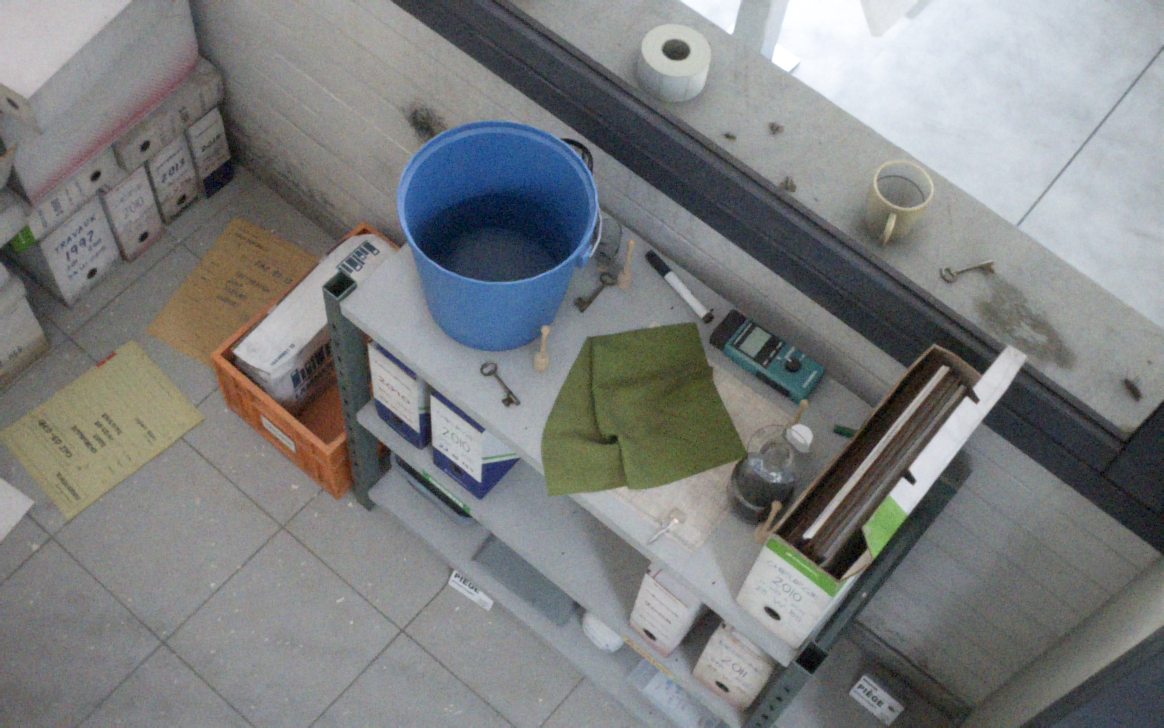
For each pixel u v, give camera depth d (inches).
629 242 77.33
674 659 85.45
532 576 100.64
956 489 76.11
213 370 111.02
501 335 76.21
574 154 73.60
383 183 104.50
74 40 90.79
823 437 77.43
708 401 77.87
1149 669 55.47
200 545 104.17
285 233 117.47
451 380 77.42
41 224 103.17
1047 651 86.02
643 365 78.53
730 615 72.38
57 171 101.21
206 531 104.72
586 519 89.33
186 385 110.23
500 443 84.82
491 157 76.14
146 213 112.29
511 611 99.54
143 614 101.35
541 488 90.10
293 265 115.84
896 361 76.25
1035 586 82.47
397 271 80.42
